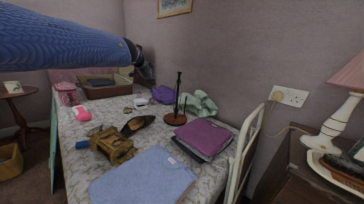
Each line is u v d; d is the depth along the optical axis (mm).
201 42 908
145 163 429
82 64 245
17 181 862
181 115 885
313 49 533
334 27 481
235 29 728
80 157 483
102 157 493
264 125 698
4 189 808
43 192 816
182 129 604
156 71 1402
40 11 1126
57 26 189
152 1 1173
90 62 255
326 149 378
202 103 919
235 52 759
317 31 513
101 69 1591
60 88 799
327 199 288
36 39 163
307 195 313
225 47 794
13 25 145
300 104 582
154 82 679
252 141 547
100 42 259
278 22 590
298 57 571
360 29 443
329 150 375
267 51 646
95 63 267
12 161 850
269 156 763
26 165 978
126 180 366
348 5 448
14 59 152
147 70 578
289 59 594
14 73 1141
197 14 877
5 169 836
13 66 159
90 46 237
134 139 615
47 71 1257
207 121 740
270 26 614
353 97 338
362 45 448
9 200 756
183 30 997
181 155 549
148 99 1170
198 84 1021
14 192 798
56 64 199
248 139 768
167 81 1303
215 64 871
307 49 545
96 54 256
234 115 862
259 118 699
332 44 494
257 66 694
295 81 598
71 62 219
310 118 591
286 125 665
